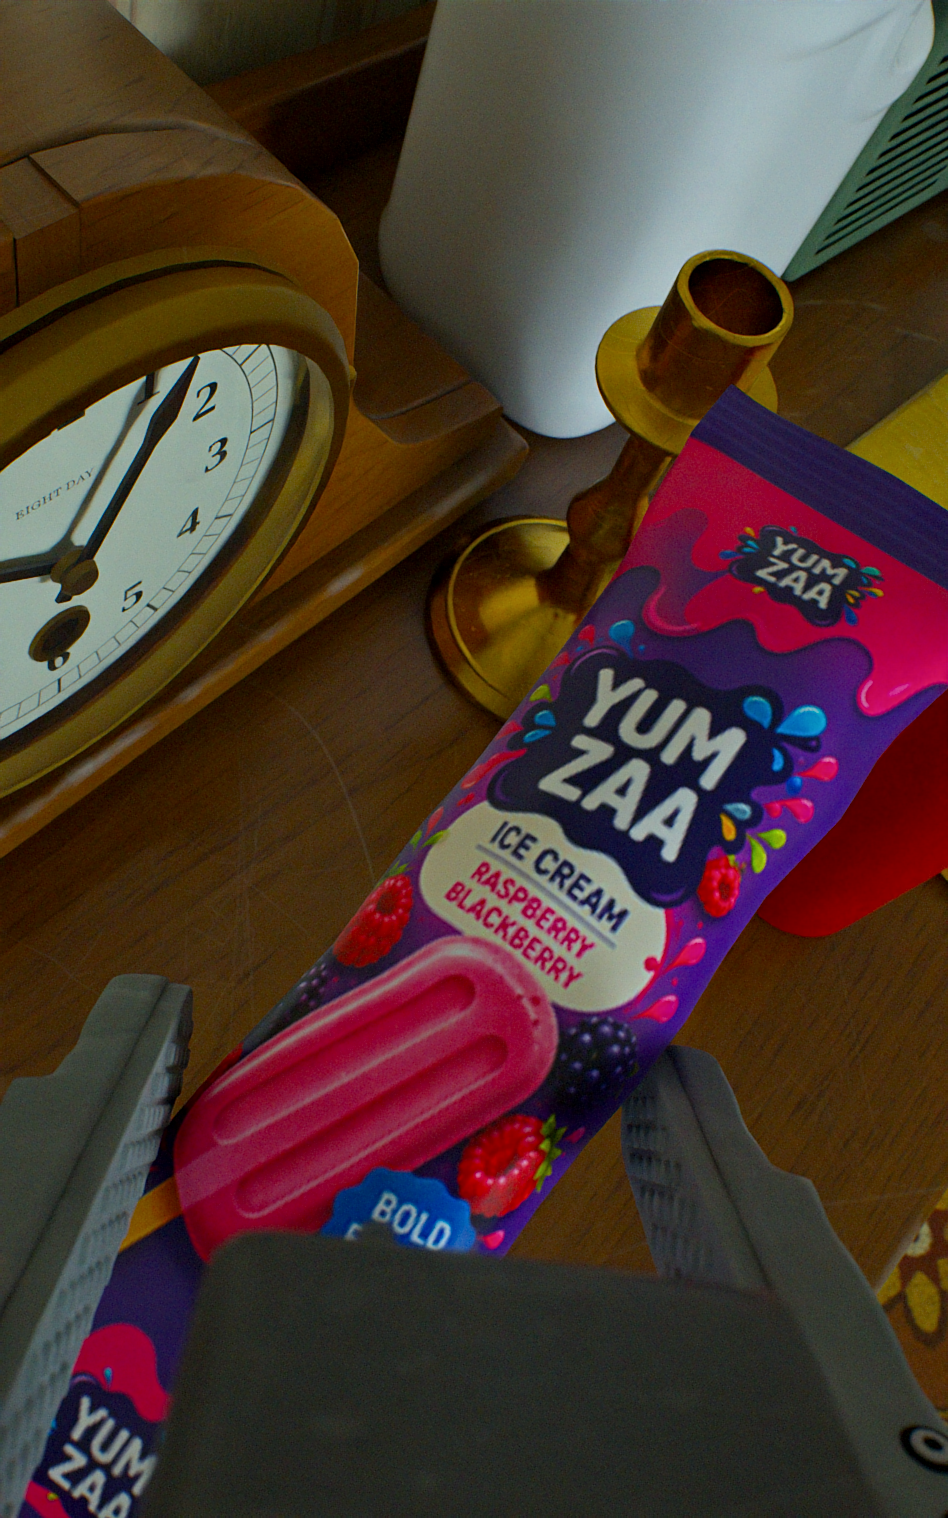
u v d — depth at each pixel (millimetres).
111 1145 134
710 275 335
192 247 241
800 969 441
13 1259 113
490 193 428
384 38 515
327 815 419
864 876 396
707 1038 421
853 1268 133
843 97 404
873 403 569
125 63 240
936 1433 109
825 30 350
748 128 374
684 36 349
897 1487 102
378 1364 58
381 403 417
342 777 426
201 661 396
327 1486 51
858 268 605
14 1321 106
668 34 351
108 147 219
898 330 593
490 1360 60
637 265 416
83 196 211
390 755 434
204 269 240
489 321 464
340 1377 57
